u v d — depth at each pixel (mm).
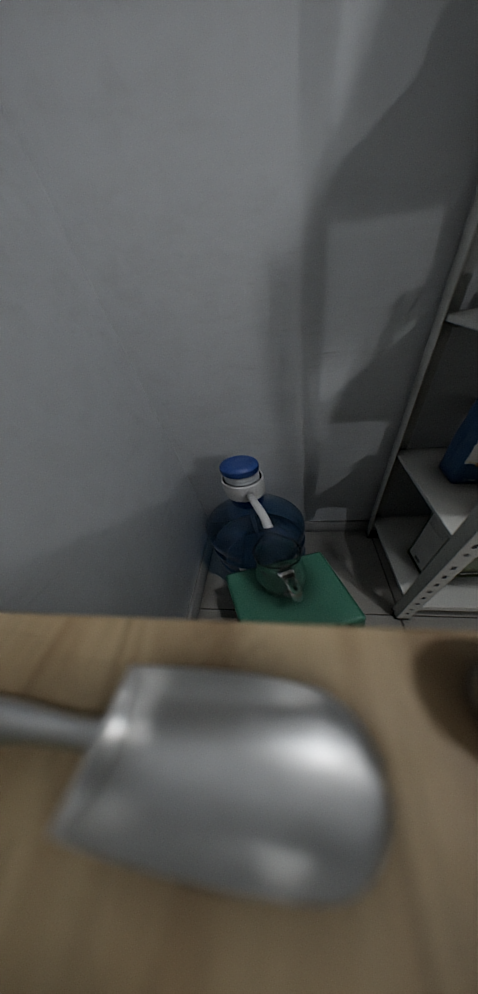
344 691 164
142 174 398
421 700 156
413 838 120
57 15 309
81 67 333
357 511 1009
